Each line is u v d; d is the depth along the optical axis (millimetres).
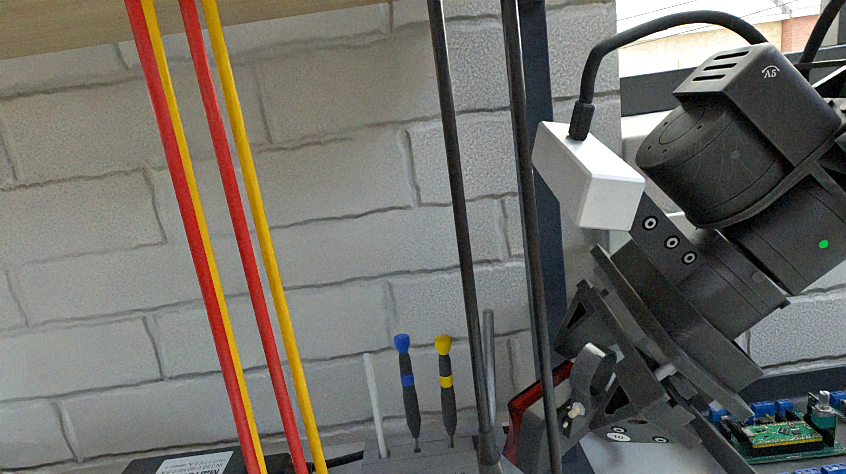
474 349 151
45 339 480
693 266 268
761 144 236
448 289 476
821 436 384
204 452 451
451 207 456
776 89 228
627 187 210
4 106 426
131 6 119
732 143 234
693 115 256
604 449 430
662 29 247
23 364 486
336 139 439
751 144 235
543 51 334
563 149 241
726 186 241
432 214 457
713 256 265
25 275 464
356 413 507
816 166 239
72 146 436
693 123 250
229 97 136
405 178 449
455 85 430
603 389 291
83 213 450
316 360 492
